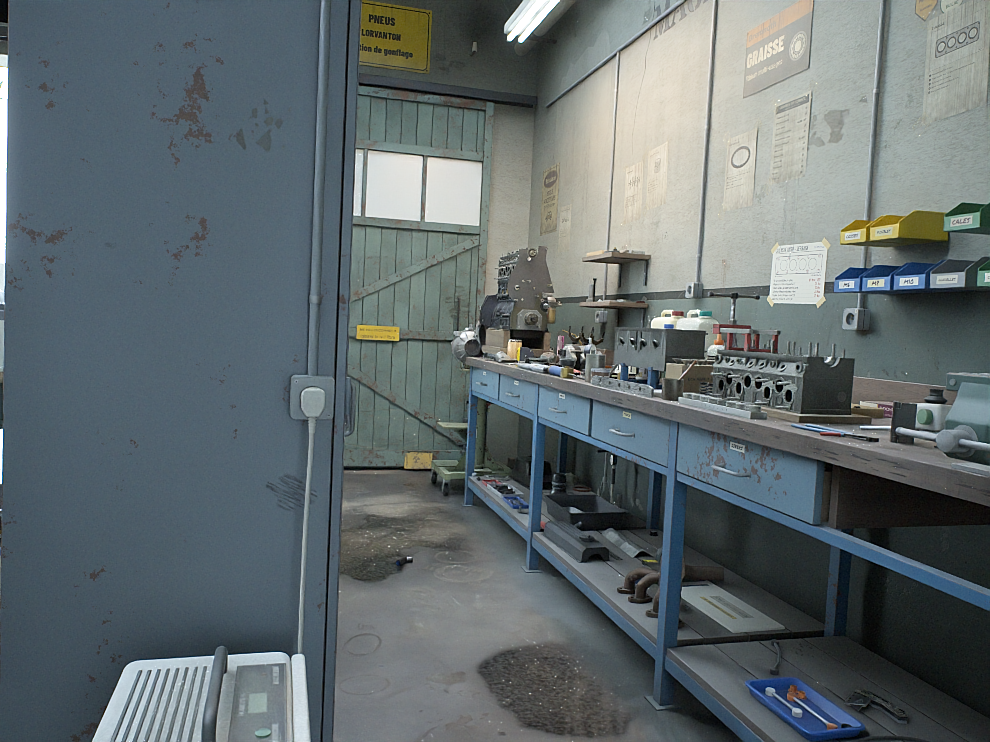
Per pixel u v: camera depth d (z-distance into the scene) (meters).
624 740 2.037
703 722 2.152
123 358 1.166
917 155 2.234
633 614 2.461
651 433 2.332
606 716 2.159
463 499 4.728
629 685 2.354
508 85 5.644
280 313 1.221
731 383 2.153
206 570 1.218
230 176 1.188
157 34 1.148
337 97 1.222
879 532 2.326
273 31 1.190
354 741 1.968
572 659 2.519
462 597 3.039
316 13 1.205
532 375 3.351
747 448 1.854
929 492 1.664
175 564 1.206
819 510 1.623
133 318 1.166
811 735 1.728
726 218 3.187
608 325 4.297
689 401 2.138
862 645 2.378
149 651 1.204
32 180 1.118
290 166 1.210
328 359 1.245
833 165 2.575
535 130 5.675
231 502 1.221
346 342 1.253
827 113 2.612
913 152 2.248
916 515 1.659
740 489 1.877
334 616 1.278
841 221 2.529
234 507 1.223
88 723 1.188
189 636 1.218
